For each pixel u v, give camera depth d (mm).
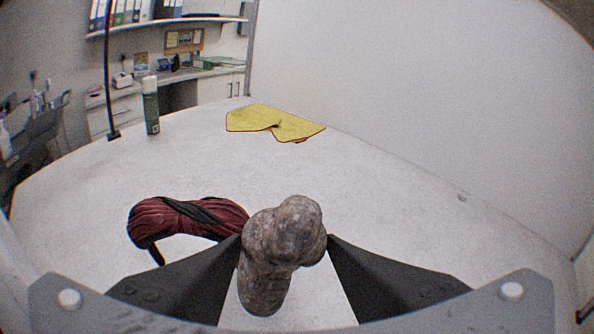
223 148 654
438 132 663
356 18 675
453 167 666
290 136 768
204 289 56
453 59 539
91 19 654
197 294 50
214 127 768
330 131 877
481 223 514
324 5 718
